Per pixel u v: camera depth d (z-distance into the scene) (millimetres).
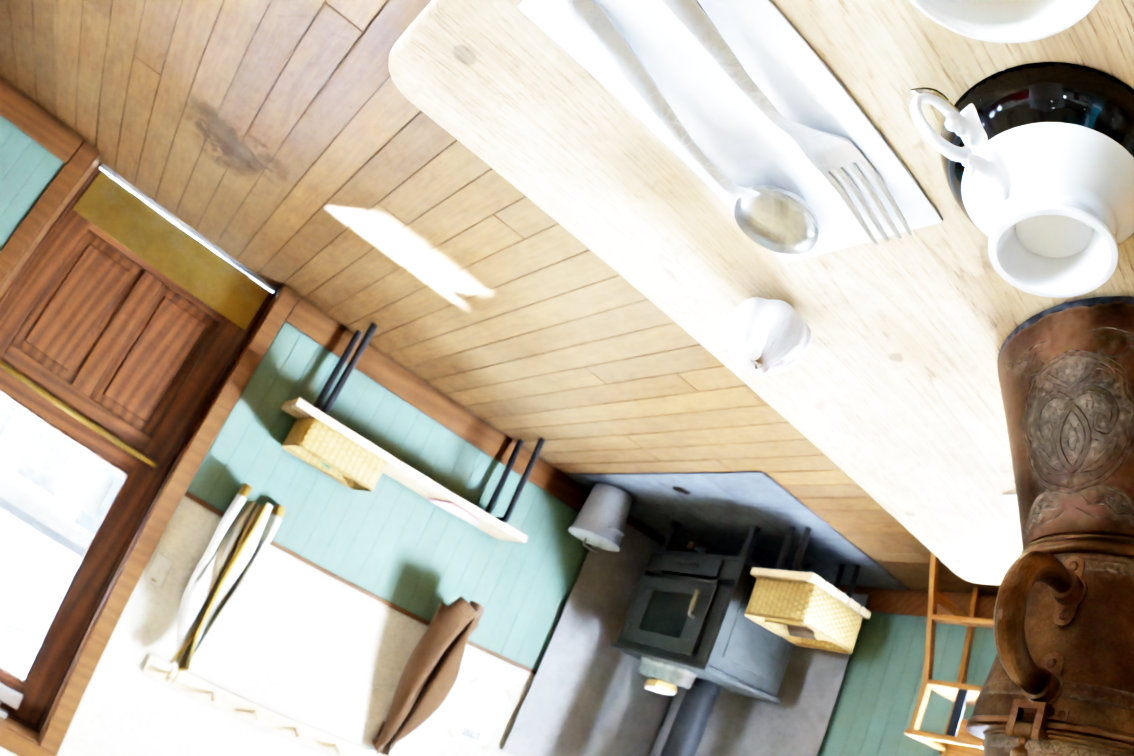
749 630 3073
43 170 2453
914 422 497
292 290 3011
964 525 607
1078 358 317
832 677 3218
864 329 432
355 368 3144
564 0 310
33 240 2413
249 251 2841
